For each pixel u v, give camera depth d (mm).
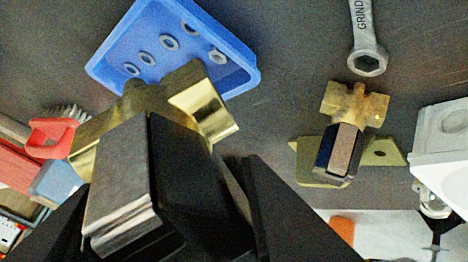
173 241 73
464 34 244
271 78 359
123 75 451
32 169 1196
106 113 131
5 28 471
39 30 444
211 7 308
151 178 77
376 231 3199
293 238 64
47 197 763
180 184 75
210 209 73
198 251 73
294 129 423
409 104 319
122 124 98
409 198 461
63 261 76
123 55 416
